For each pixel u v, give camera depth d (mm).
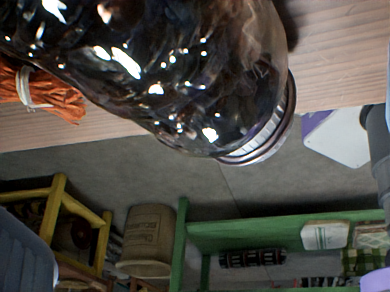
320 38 264
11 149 406
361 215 1758
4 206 1861
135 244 1988
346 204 2040
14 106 339
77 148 1585
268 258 2182
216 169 1722
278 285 3924
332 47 271
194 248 2819
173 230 2127
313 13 246
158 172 1760
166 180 1832
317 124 1092
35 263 121
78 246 1995
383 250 2064
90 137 382
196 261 3146
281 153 1585
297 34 261
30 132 376
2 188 1951
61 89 288
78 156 1644
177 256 1866
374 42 266
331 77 298
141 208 2061
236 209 2136
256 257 2199
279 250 2179
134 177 1811
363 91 312
